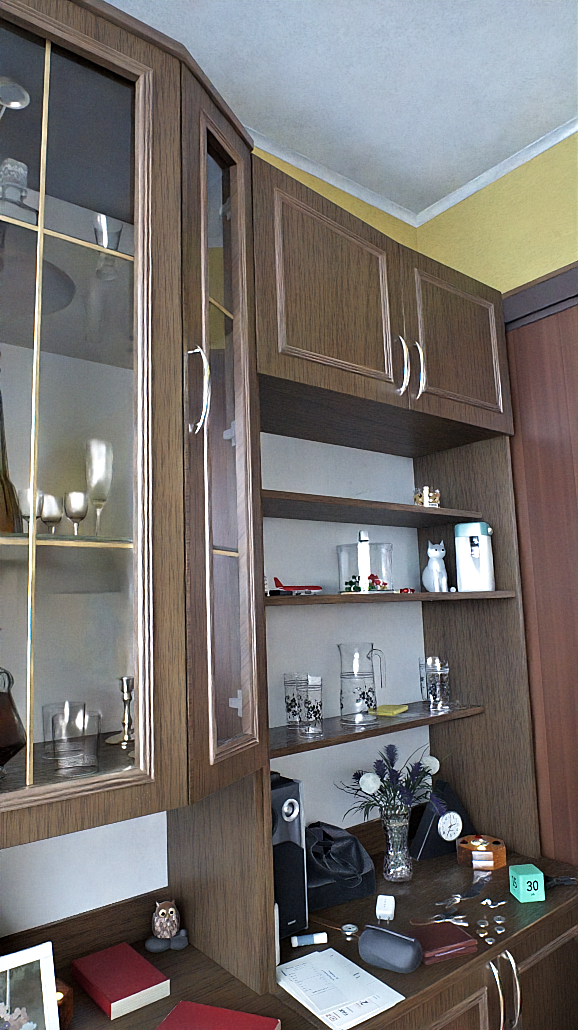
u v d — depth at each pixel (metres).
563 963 1.385
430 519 1.820
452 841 1.713
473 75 1.622
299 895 1.312
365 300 1.471
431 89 1.665
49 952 1.001
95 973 1.137
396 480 1.992
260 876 1.132
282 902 1.283
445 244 2.145
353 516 1.703
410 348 1.550
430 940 1.223
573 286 1.680
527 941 1.314
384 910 1.352
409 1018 1.086
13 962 0.968
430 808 1.726
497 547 1.794
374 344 1.470
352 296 1.445
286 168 1.888
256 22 1.451
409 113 1.748
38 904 1.206
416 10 1.432
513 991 1.267
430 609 1.964
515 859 1.648
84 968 1.154
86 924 1.244
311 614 1.714
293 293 1.333
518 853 1.685
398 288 1.552
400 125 1.793
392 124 1.788
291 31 1.478
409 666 1.924
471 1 1.412
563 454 1.703
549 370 1.748
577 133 1.791
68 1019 1.029
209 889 1.242
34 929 1.187
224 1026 0.978
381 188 2.071
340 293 1.421
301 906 1.312
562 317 1.726
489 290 1.807
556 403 1.727
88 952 1.239
